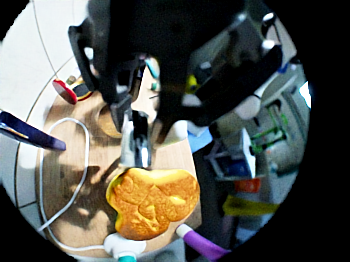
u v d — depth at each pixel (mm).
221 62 1582
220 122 1484
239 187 688
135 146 51
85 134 134
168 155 164
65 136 115
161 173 98
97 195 85
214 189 801
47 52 78
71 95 115
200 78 1857
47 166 71
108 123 136
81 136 129
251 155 507
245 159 490
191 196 79
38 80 78
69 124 130
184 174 94
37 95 82
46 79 101
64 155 98
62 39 105
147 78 286
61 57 131
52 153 88
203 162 1036
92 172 105
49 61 94
